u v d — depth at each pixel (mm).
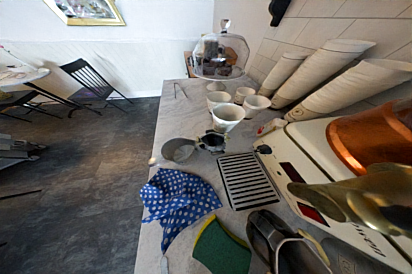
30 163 1058
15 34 953
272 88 396
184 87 551
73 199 856
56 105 1739
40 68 1140
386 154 92
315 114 268
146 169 1029
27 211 801
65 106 1722
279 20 385
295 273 130
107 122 1475
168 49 1264
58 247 678
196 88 545
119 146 1207
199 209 201
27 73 1040
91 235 717
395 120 94
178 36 1157
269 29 440
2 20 867
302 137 145
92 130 1370
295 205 179
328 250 160
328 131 146
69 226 746
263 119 384
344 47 191
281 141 180
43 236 711
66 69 895
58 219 771
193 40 1209
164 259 159
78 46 1105
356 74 180
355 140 114
